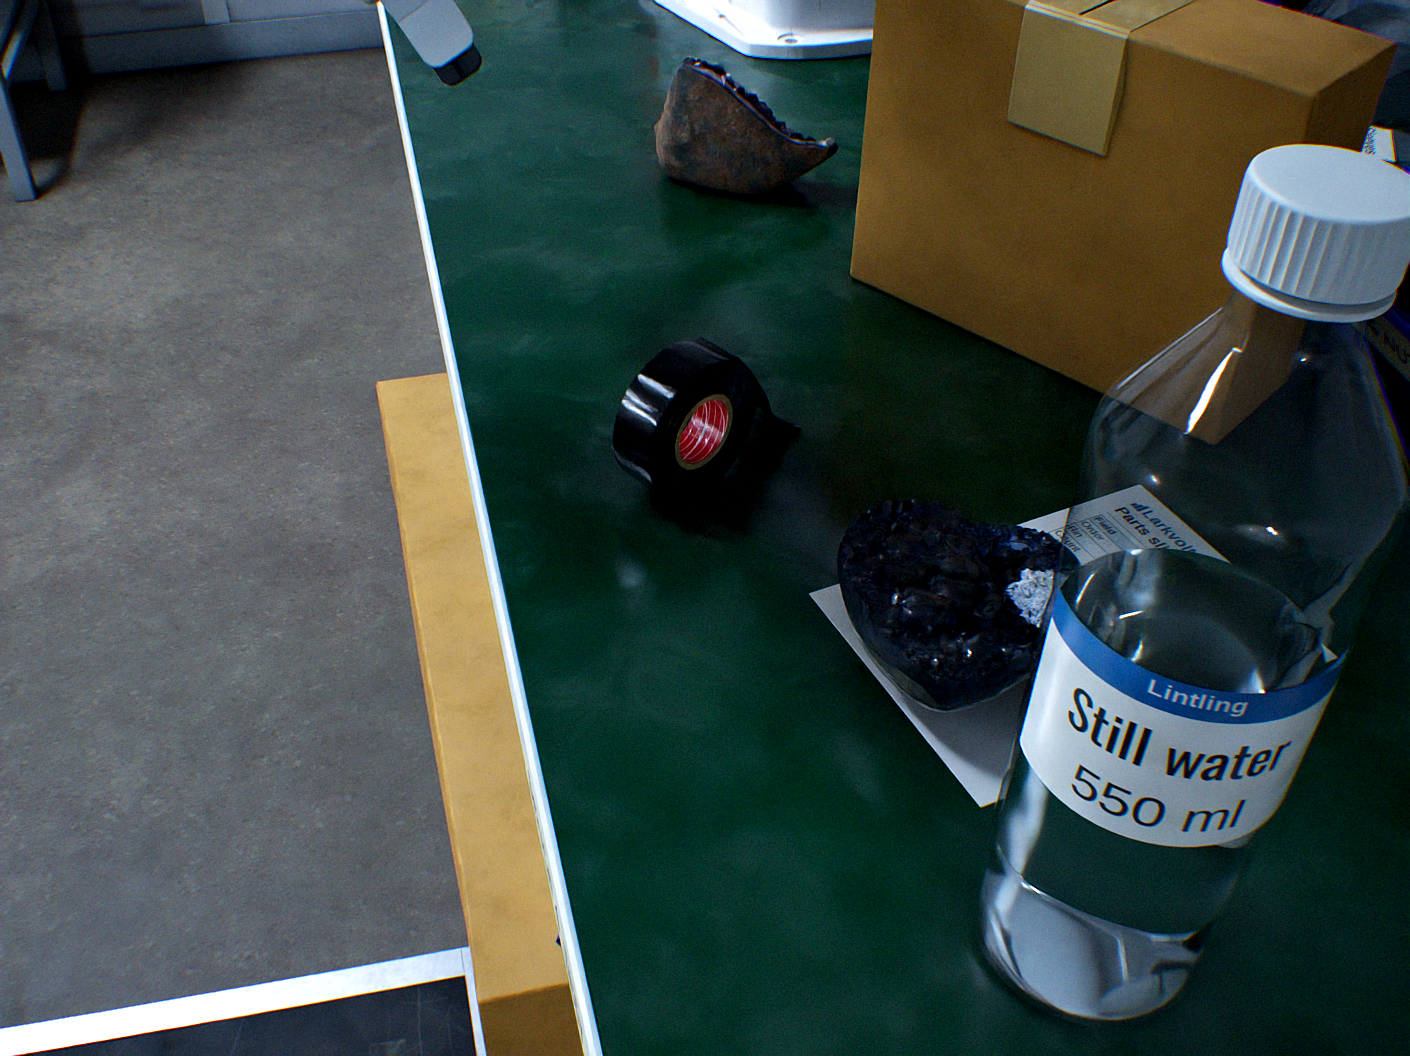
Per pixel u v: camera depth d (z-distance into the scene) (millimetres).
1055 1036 359
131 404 1959
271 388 1992
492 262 663
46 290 2199
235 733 1494
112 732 1492
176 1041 906
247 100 2770
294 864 1365
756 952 378
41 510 1778
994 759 431
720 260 666
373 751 1478
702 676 457
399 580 1684
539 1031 751
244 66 2907
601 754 431
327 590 1669
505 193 717
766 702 449
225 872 1356
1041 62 524
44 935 1296
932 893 393
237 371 2025
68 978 1262
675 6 916
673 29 898
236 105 2751
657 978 371
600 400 576
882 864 401
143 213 2399
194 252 2294
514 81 830
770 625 476
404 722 1510
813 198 717
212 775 1449
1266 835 409
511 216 698
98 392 1982
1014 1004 366
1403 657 466
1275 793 303
